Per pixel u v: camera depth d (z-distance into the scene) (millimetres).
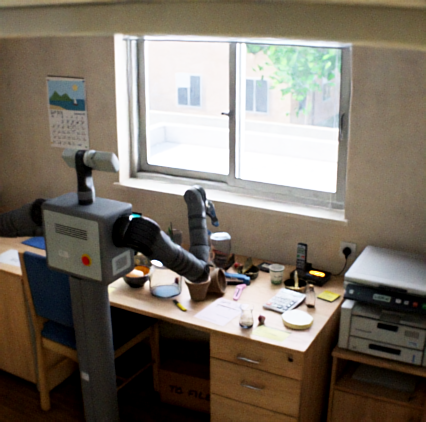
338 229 3022
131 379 3144
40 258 2822
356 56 2734
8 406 3196
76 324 2422
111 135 3498
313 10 209
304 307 2747
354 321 2621
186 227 3438
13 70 3713
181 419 3146
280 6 214
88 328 2403
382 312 2630
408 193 2805
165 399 3266
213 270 3122
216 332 2573
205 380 3126
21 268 2917
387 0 149
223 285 2916
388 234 2907
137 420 3131
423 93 2641
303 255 2991
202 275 2493
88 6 252
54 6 260
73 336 2991
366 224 2946
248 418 2666
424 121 2675
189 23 233
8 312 3232
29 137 3803
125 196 3575
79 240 2273
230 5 223
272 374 2536
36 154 3814
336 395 2770
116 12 246
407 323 2521
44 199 2449
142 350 3787
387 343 2585
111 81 3393
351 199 2946
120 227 2241
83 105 3521
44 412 3164
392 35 199
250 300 2815
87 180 2288
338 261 3070
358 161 2876
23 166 3899
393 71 2676
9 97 3791
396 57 2651
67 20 259
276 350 2492
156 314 2698
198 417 3163
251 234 3259
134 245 2214
